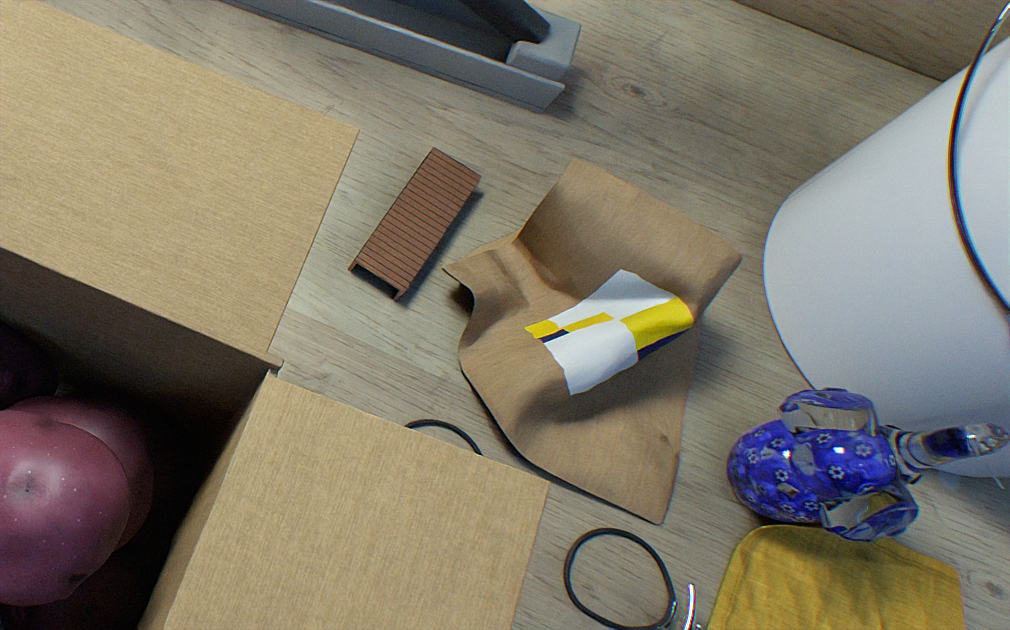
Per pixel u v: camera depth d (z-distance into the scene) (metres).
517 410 0.468
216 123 0.329
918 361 0.433
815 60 0.587
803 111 0.572
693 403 0.498
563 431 0.484
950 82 0.435
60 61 0.336
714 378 0.504
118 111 0.330
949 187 0.391
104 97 0.332
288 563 0.278
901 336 0.436
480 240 0.529
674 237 0.449
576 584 0.460
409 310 0.511
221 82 0.334
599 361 0.458
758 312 0.520
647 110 0.567
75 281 0.312
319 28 0.570
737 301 0.522
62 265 0.312
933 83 0.585
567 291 0.498
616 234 0.456
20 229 0.315
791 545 0.471
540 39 0.526
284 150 0.326
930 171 0.412
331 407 0.298
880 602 0.460
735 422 0.495
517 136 0.556
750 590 0.462
